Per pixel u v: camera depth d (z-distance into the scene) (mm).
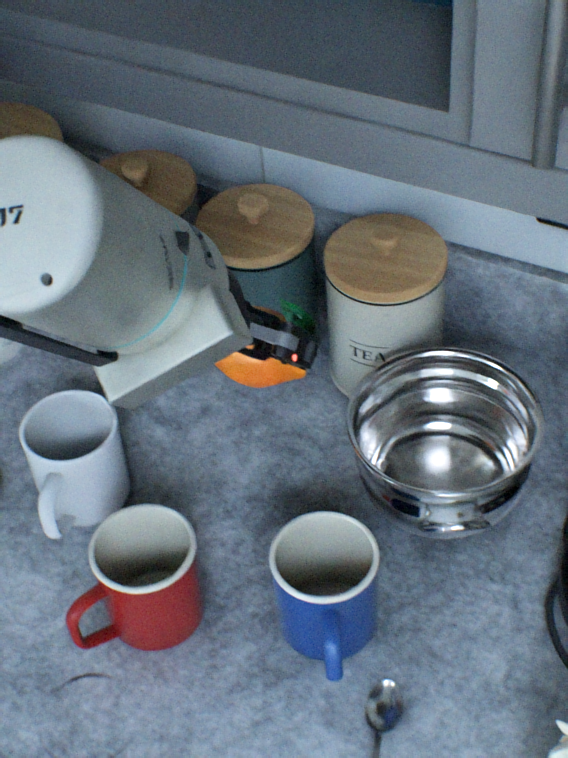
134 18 811
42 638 1055
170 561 1072
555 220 733
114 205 697
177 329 801
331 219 1244
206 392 1229
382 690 997
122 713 1003
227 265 1147
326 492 1138
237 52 777
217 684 1015
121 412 1219
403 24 786
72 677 1028
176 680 1020
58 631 1058
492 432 1144
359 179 1208
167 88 803
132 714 1002
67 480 1075
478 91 675
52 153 685
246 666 1025
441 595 1058
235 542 1108
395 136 745
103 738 990
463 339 1255
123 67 809
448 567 1076
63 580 1092
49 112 1345
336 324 1157
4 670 1037
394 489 1034
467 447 1150
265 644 1037
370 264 1120
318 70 758
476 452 1145
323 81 751
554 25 591
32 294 677
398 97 735
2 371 1266
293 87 761
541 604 1046
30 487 1164
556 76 610
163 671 1026
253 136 797
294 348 917
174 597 989
